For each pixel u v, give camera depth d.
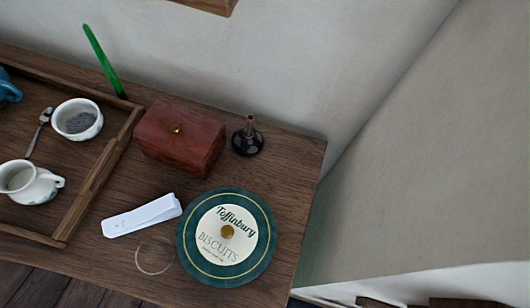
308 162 0.777
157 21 0.638
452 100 0.359
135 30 0.682
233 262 0.588
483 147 0.276
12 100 0.728
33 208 0.663
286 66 0.643
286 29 0.561
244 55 0.651
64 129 0.720
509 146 0.245
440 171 0.335
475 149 0.286
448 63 0.400
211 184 0.730
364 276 0.446
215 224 0.615
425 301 0.463
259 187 0.738
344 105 0.700
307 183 0.753
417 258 0.324
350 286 0.550
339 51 0.570
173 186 0.720
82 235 0.658
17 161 0.606
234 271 0.582
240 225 0.618
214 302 0.628
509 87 0.268
